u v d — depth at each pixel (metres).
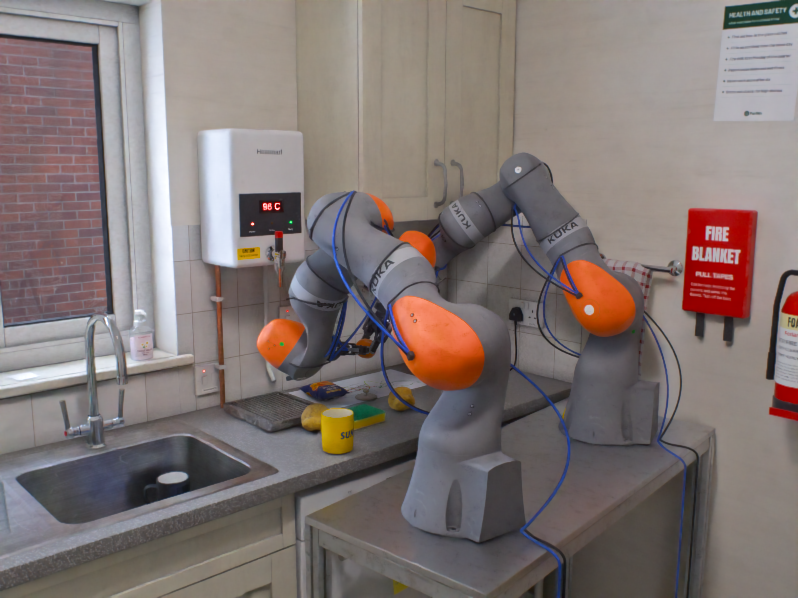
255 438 1.997
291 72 2.308
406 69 2.215
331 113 2.215
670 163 2.183
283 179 2.105
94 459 1.879
